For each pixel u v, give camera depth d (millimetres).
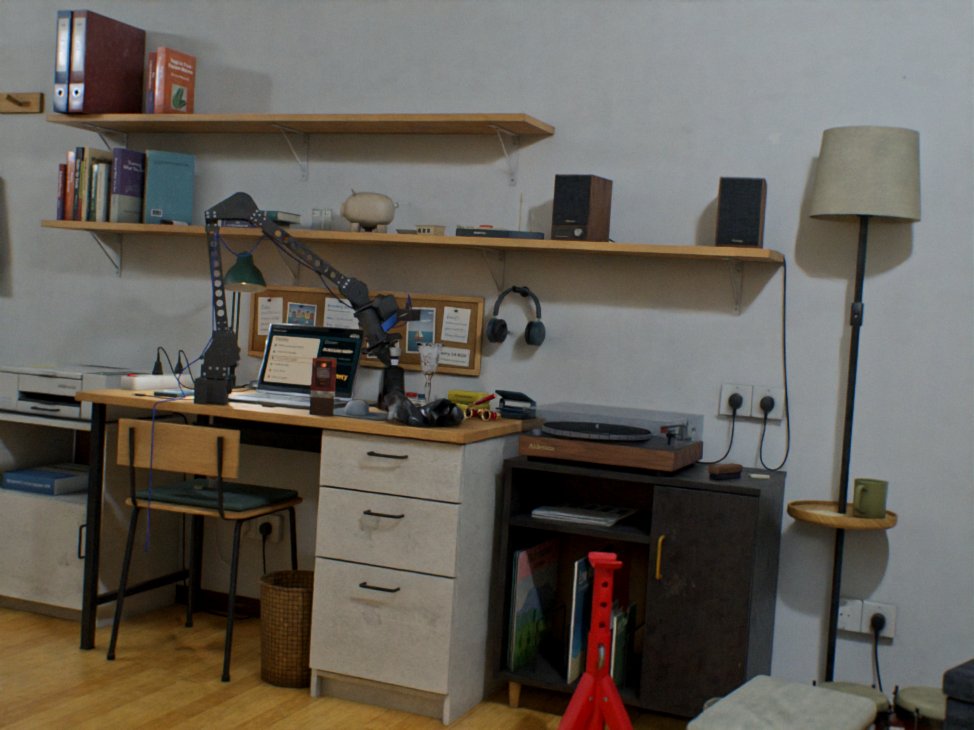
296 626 3223
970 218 3083
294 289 3835
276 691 3209
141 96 4055
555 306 3517
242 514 3286
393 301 3397
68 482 3837
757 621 3012
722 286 3329
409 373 3703
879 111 3163
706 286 3346
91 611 3462
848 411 3056
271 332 3634
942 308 3112
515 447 3321
